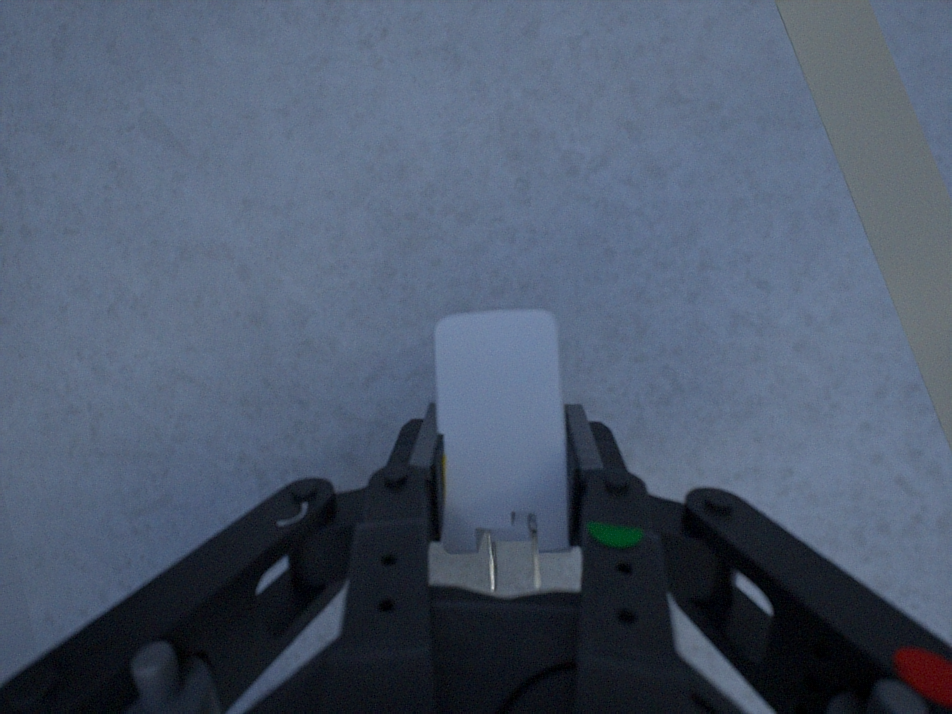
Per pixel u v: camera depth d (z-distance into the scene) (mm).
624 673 57
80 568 215
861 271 172
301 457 201
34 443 221
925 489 166
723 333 179
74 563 215
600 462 114
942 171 170
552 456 124
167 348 213
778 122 179
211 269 211
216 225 212
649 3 188
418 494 102
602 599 70
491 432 126
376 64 204
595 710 53
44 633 216
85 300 220
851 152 174
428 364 195
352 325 200
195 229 213
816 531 171
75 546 215
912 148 172
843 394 172
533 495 124
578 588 182
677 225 183
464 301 194
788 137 178
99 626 73
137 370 215
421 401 195
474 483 126
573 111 190
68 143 225
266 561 88
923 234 170
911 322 169
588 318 186
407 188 199
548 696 63
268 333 206
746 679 88
